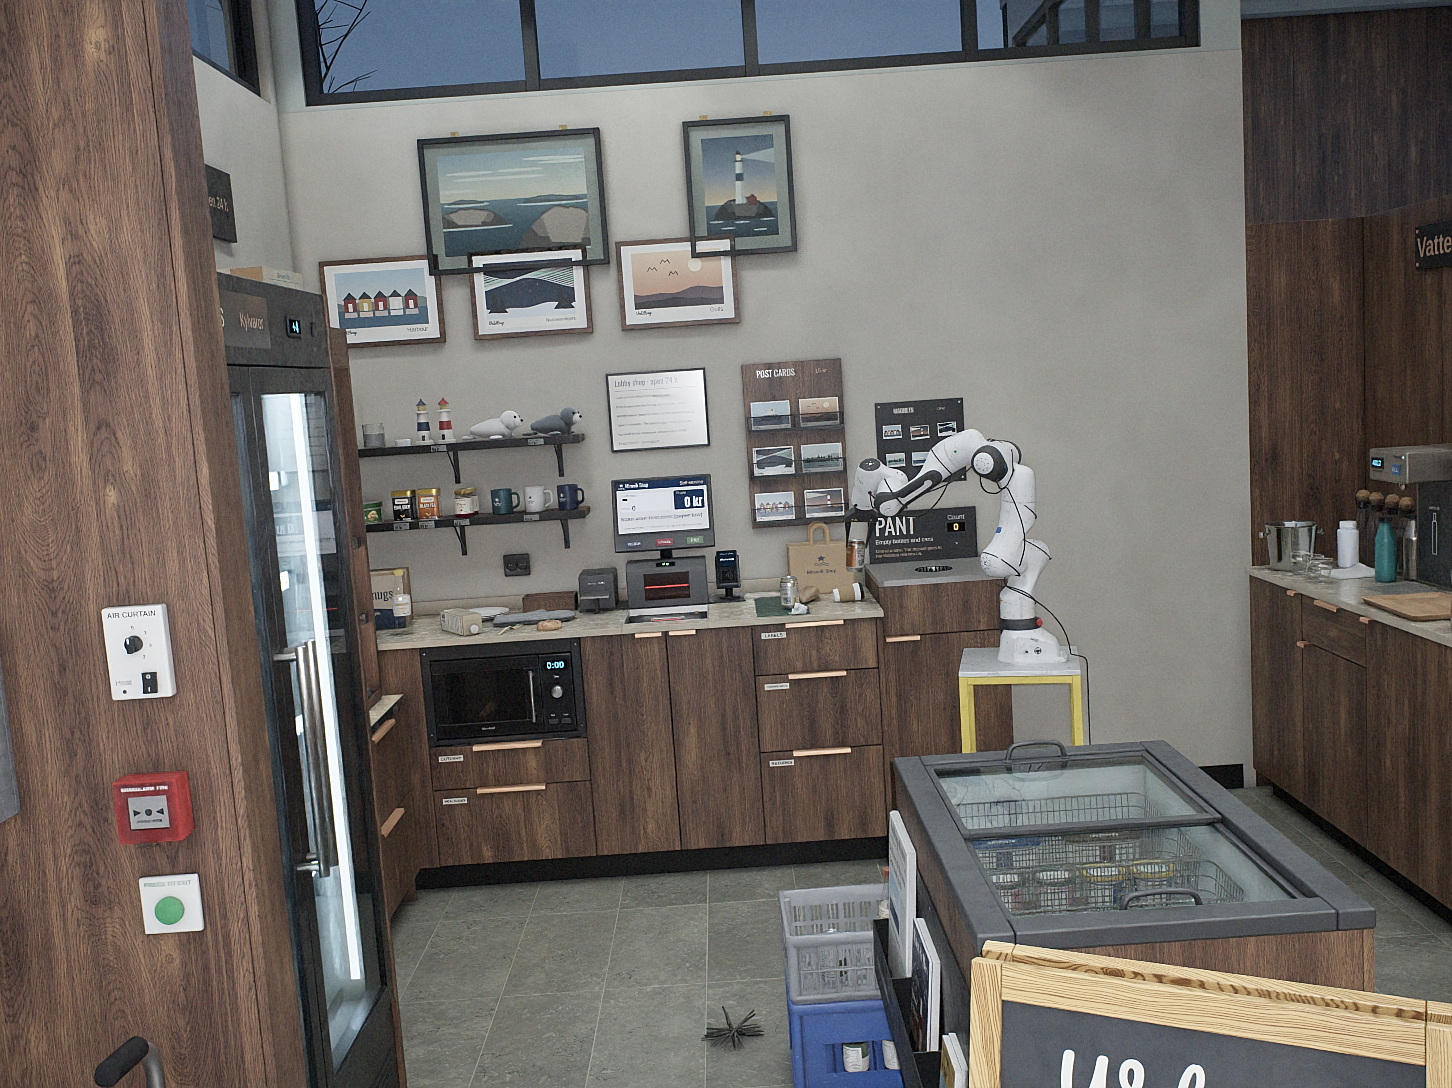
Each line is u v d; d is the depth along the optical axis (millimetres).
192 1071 1977
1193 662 5322
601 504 5226
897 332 5156
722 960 4104
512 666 4711
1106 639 5308
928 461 4436
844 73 5042
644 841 4794
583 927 4428
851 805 4784
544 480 5213
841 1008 3189
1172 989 1622
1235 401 5199
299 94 5035
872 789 4778
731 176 5065
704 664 4718
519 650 4706
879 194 5093
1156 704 5341
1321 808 4692
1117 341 5167
